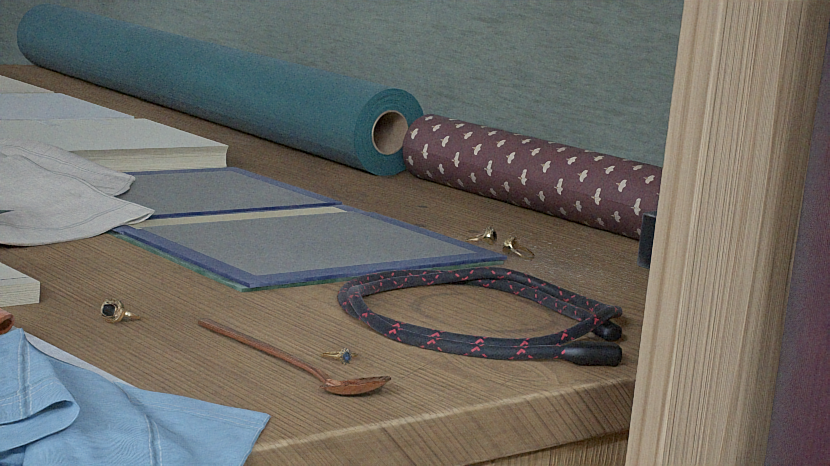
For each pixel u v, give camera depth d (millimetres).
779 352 755
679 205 694
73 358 755
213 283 937
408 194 1284
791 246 742
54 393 609
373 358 814
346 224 1115
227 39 1727
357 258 1013
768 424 763
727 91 685
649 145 1262
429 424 734
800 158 731
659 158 1255
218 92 1505
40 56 1825
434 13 1455
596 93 1303
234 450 661
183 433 668
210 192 1185
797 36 709
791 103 717
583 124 1317
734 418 743
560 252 1116
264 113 1443
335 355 796
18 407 611
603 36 1293
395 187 1310
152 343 804
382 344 841
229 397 730
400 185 1322
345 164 1388
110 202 1083
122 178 1193
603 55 1295
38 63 1856
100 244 1009
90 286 904
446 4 1442
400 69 1499
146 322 841
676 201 695
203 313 869
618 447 846
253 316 872
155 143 1297
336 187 1285
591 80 1307
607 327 880
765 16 691
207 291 917
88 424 623
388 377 752
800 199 739
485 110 1410
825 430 672
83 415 626
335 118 1354
